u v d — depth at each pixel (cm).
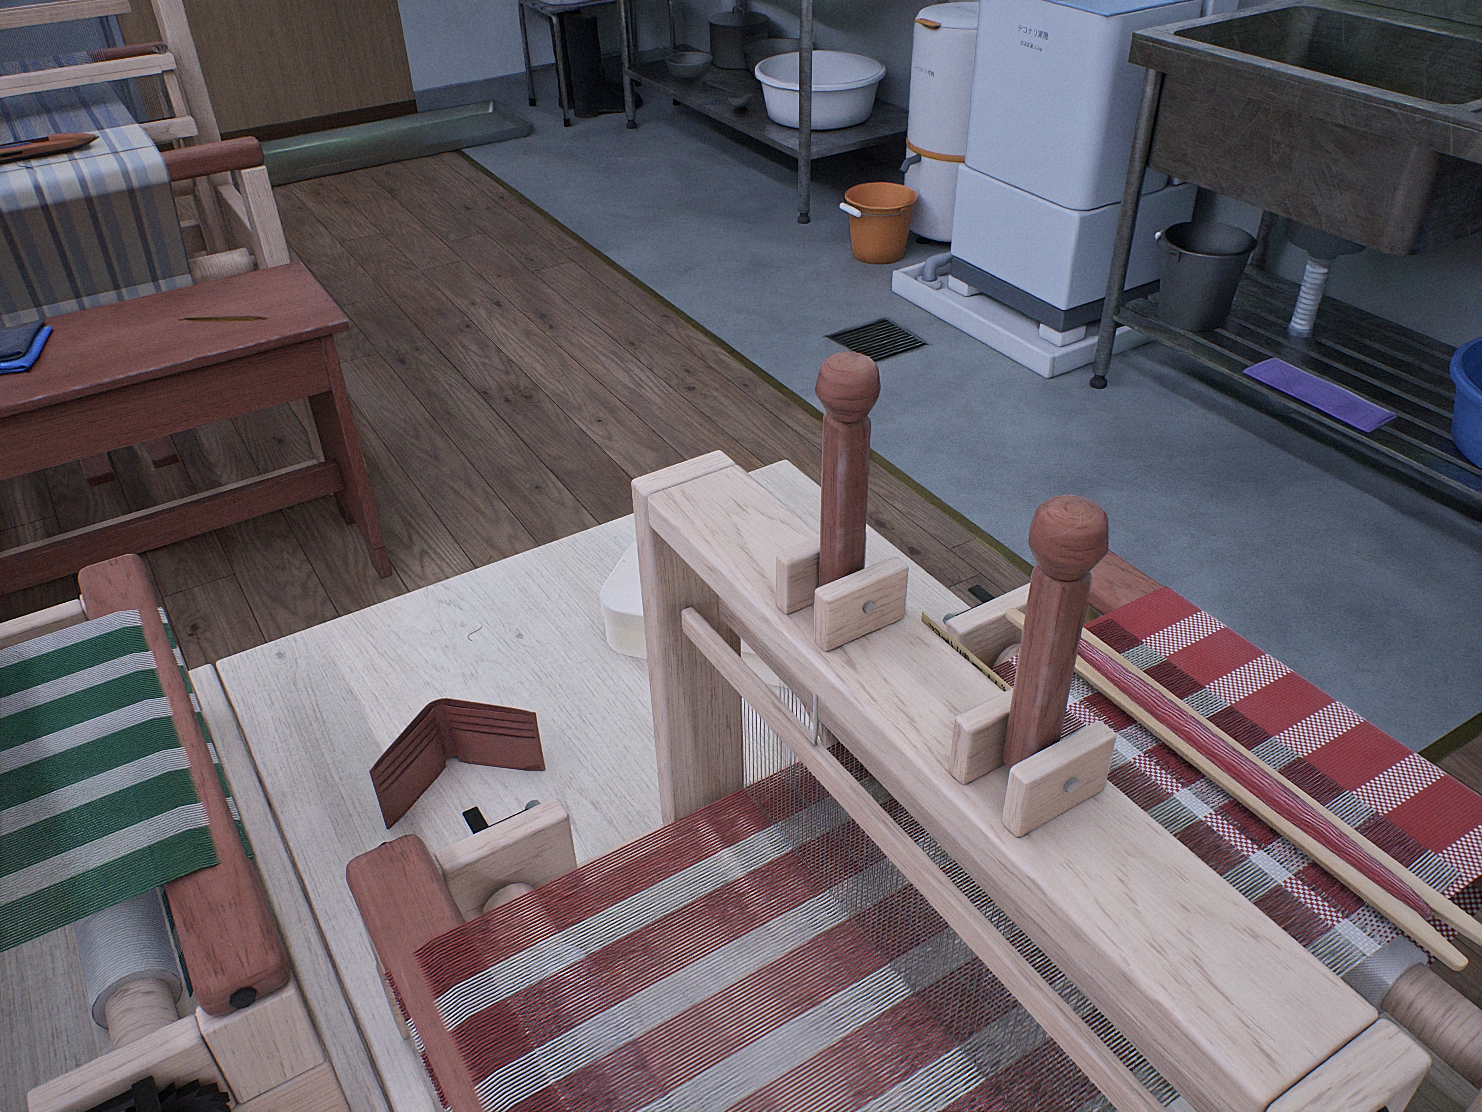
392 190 404.3
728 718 73.9
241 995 59.0
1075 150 273.3
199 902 62.6
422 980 58.6
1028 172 288.1
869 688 49.1
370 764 93.3
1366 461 257.6
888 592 51.0
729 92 412.9
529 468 261.8
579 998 57.3
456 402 286.1
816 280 338.7
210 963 59.6
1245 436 266.8
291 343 196.6
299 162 428.2
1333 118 209.6
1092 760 42.6
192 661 212.5
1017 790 41.5
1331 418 235.1
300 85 435.4
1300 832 63.2
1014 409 278.4
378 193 402.2
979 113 295.7
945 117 330.3
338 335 316.3
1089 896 40.7
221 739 95.9
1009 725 43.2
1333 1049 36.2
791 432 271.9
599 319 321.1
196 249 294.6
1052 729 42.3
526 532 242.4
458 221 380.3
